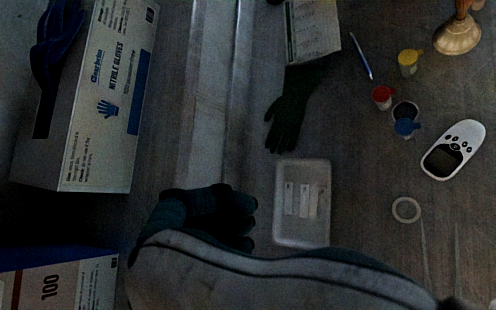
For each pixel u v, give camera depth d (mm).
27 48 349
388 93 528
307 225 635
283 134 707
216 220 165
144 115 291
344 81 652
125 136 277
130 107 281
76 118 236
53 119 251
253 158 750
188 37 276
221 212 157
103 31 255
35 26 357
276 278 78
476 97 509
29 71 351
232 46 756
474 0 515
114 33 264
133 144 285
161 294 88
